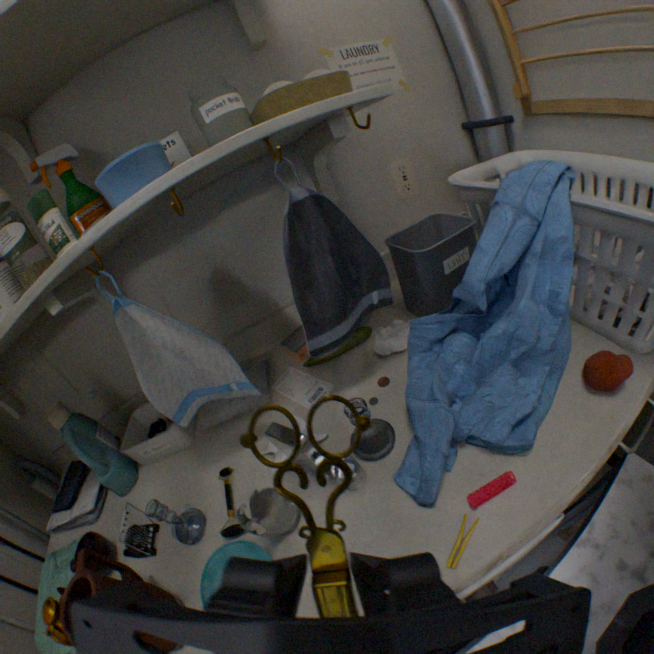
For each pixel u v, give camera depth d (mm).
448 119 616
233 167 480
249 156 428
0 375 483
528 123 515
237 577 70
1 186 218
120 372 645
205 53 379
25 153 294
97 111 355
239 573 72
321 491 389
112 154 417
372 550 290
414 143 628
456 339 415
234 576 71
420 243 603
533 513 237
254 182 563
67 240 284
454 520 280
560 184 280
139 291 578
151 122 419
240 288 668
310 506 374
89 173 414
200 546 364
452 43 442
